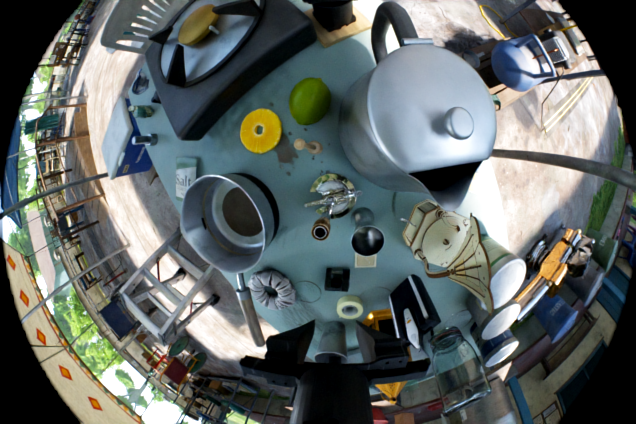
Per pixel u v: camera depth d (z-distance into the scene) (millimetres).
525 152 398
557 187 725
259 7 143
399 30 102
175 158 326
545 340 758
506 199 887
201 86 203
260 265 370
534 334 917
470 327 357
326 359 337
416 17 634
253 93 268
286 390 2113
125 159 615
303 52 236
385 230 309
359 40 217
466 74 94
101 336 2355
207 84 202
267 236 264
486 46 501
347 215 311
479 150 112
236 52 181
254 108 276
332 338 337
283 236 341
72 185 513
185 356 2494
